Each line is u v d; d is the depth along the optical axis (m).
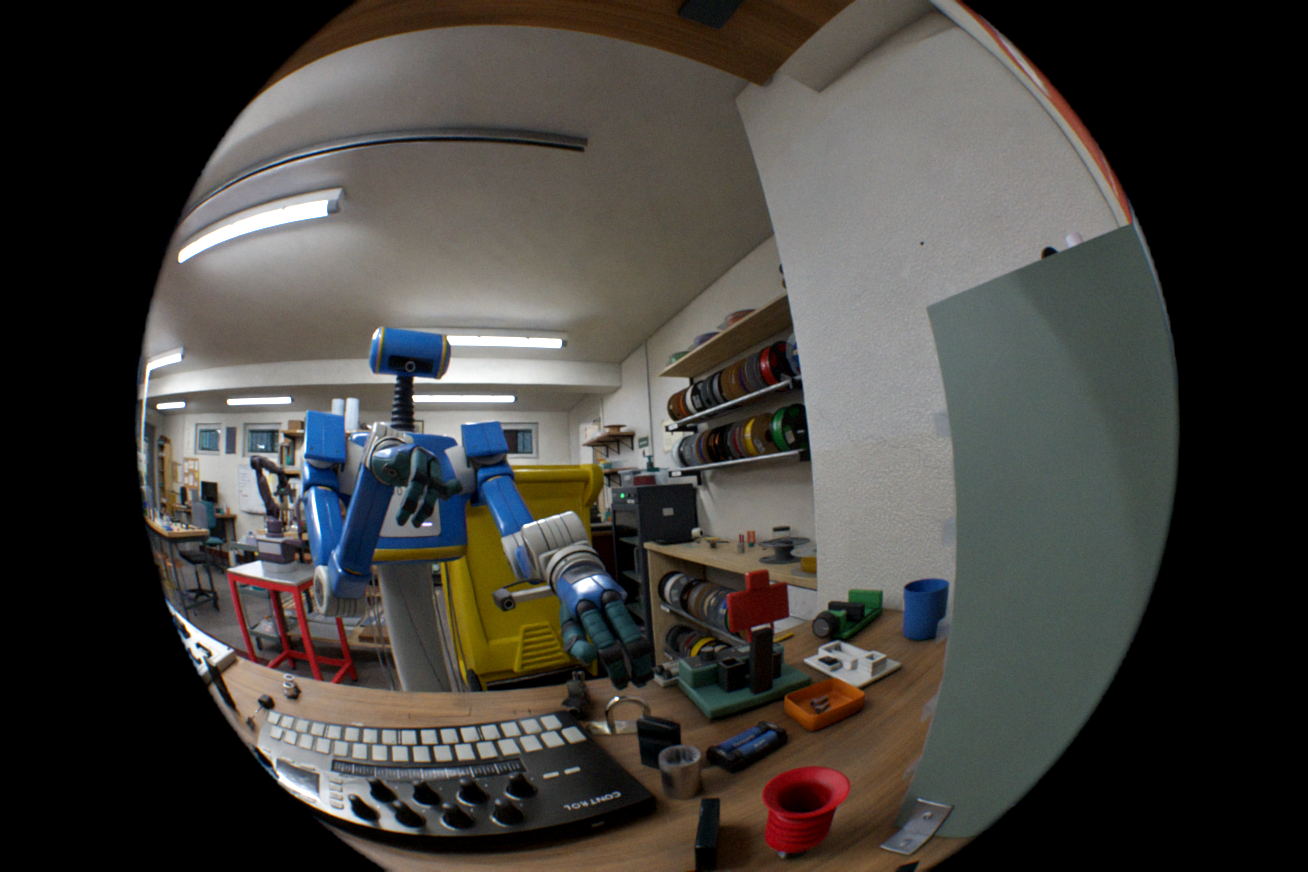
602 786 0.217
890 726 0.258
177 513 2.197
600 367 3.737
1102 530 0.076
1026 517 0.117
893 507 0.621
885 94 0.509
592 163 1.279
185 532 1.171
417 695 0.356
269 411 3.920
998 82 0.252
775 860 0.125
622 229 1.743
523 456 5.649
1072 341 0.094
